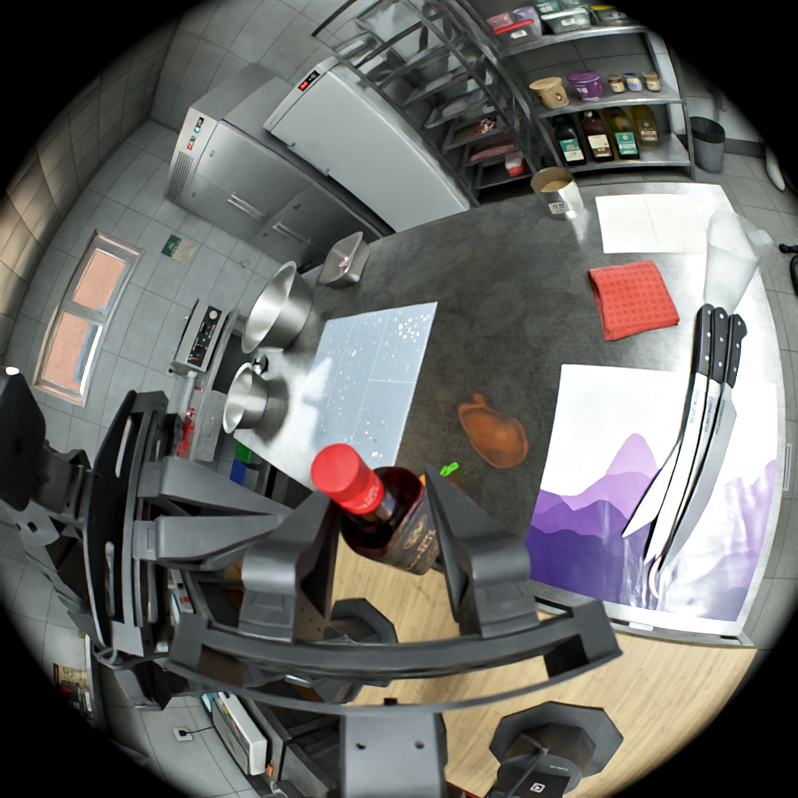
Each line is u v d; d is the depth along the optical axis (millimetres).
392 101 954
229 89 902
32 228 599
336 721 652
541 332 416
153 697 136
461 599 107
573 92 810
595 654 53
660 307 289
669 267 288
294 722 919
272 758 436
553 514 332
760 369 174
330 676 73
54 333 1200
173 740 401
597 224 383
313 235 2128
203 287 2160
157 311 1879
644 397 292
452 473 449
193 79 920
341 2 516
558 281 415
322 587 111
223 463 2472
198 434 1722
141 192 1464
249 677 278
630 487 277
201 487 116
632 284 313
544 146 1393
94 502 84
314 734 866
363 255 785
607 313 344
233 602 1958
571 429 350
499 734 235
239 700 626
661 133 774
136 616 73
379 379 614
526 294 450
